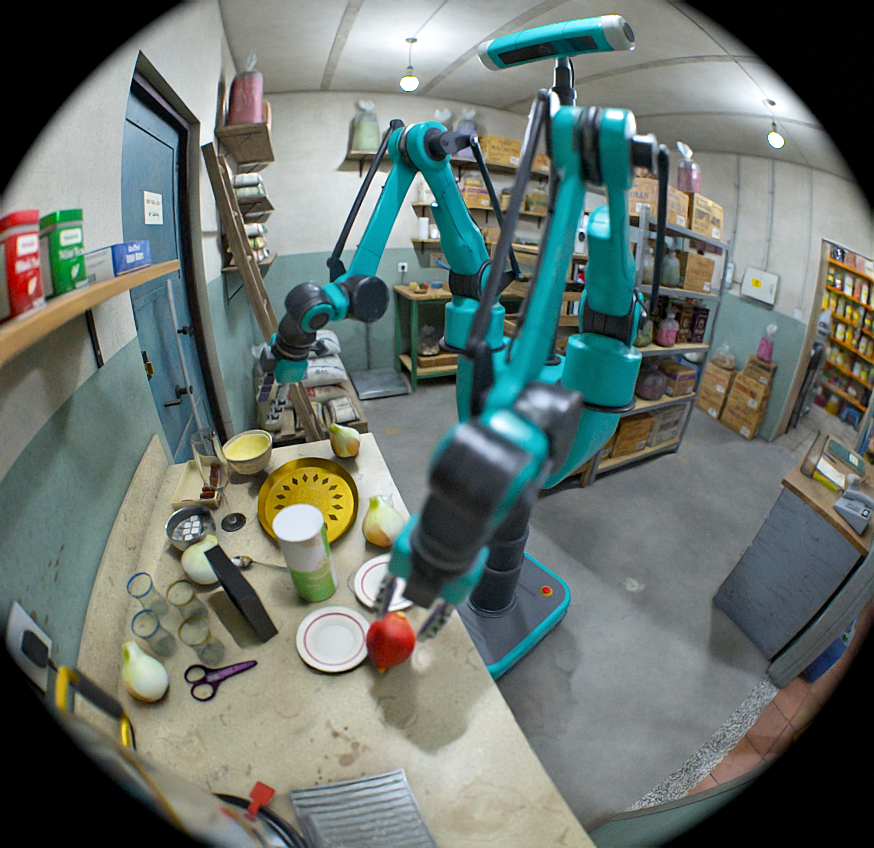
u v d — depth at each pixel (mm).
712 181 2608
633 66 1392
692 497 2085
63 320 222
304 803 249
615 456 2289
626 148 272
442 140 542
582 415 694
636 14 793
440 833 235
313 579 518
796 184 1699
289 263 2964
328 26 1228
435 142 544
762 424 2748
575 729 955
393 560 327
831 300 3055
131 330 691
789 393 2427
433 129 544
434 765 325
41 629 214
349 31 1323
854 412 2948
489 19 1199
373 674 443
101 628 348
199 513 659
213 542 541
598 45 397
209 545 536
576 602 1480
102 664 308
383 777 304
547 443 300
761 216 2231
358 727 368
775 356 2505
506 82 2147
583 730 946
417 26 1321
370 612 540
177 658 404
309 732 351
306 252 2975
